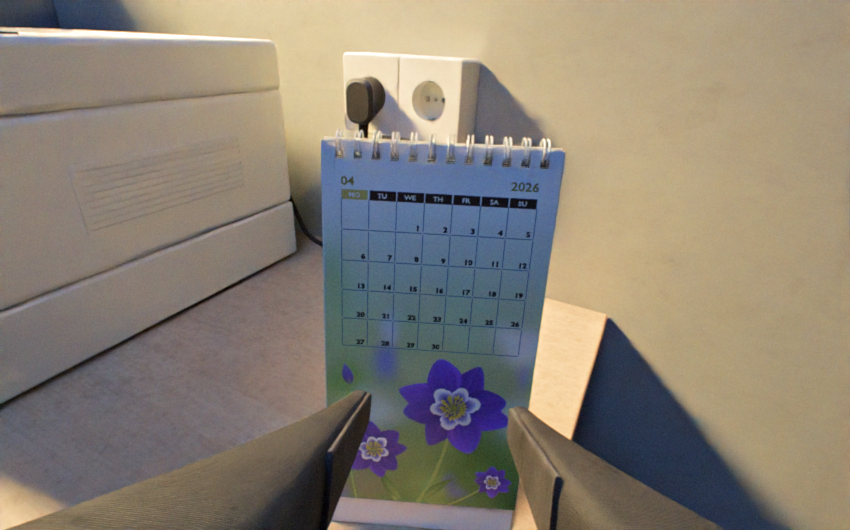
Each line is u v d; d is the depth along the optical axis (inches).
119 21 27.66
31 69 12.34
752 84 14.76
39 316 13.94
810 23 13.60
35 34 12.43
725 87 15.12
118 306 16.08
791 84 14.32
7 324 13.25
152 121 15.59
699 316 18.24
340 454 3.04
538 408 14.59
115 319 16.10
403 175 8.21
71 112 13.47
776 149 15.10
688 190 16.75
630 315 19.55
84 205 14.28
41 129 12.86
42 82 12.63
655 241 17.95
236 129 18.73
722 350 18.31
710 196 16.50
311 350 16.82
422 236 8.54
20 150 12.55
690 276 17.83
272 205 21.64
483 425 9.75
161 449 12.61
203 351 16.52
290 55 22.75
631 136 16.97
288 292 20.52
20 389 13.96
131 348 16.52
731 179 16.00
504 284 8.75
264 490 2.16
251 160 19.81
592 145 17.72
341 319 9.15
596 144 17.64
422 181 8.23
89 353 15.57
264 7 22.41
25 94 12.36
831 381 16.90
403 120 19.16
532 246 8.49
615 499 2.41
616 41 16.07
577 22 16.41
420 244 8.59
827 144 14.45
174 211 17.13
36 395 14.26
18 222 12.90
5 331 13.25
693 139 16.09
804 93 14.25
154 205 16.36
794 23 13.76
